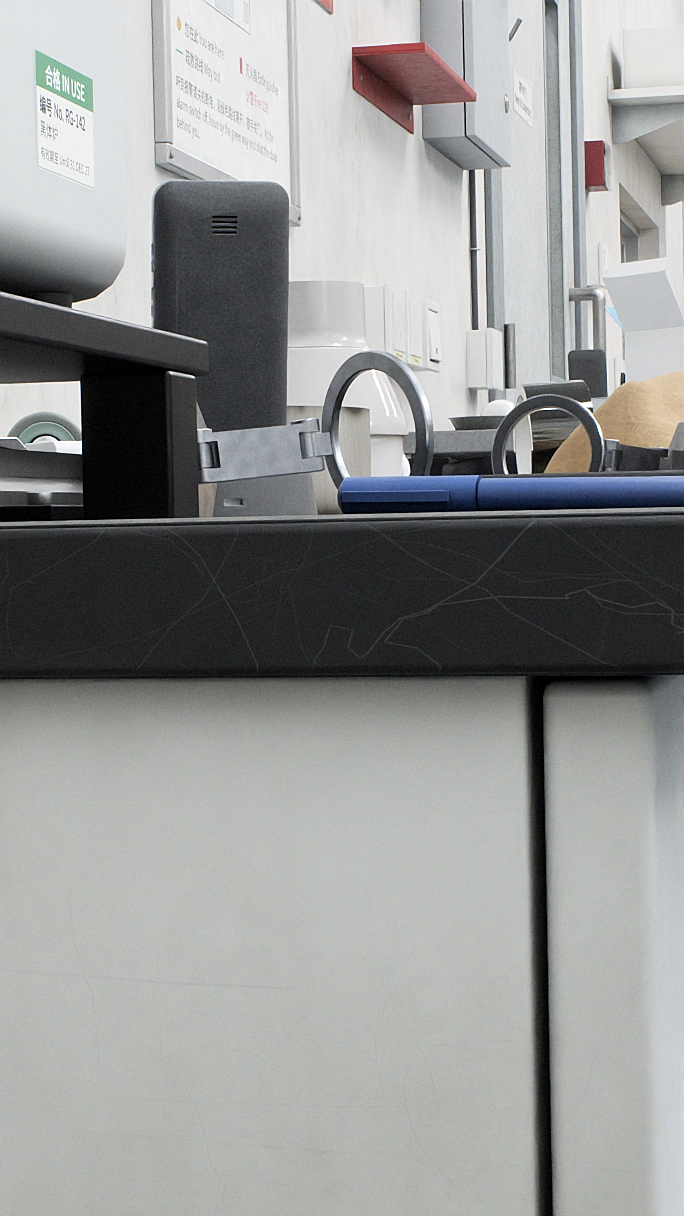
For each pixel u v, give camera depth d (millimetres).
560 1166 383
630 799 378
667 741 399
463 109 3114
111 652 385
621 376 4991
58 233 704
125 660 384
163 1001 395
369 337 2752
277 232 924
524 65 4001
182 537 381
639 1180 380
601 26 5067
